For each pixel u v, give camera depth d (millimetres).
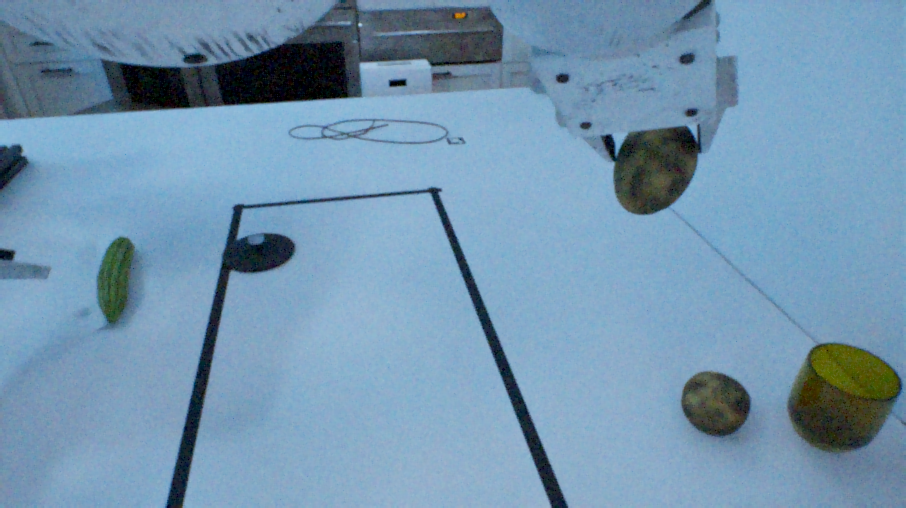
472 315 736
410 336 702
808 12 651
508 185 1049
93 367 656
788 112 696
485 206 982
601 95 281
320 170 1102
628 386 633
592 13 186
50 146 1199
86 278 803
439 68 3109
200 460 552
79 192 1023
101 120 1328
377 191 1028
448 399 617
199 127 1292
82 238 892
